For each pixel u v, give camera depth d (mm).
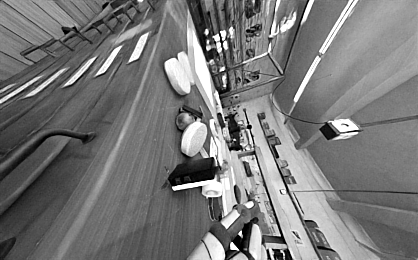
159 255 141
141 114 156
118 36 462
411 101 2199
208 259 86
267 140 5813
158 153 169
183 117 221
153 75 204
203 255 88
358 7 2612
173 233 166
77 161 149
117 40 431
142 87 172
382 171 2787
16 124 271
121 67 283
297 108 4977
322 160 4321
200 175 137
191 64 452
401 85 2246
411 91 2179
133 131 139
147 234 130
